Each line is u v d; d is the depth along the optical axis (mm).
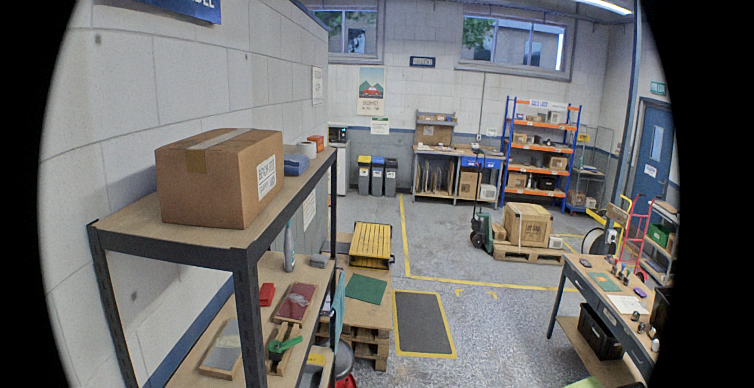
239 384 920
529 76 5793
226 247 562
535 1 5421
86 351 596
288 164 1004
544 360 2558
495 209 5985
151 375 834
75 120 558
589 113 5790
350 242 3401
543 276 3819
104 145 650
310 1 5953
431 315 3111
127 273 743
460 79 5989
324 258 1567
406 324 2978
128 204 741
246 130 831
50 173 496
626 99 4887
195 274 1068
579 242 4754
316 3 5950
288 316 1183
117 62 666
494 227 4499
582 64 5575
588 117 5813
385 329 2228
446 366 2530
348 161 6452
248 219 647
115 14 637
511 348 2706
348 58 6152
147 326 821
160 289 880
